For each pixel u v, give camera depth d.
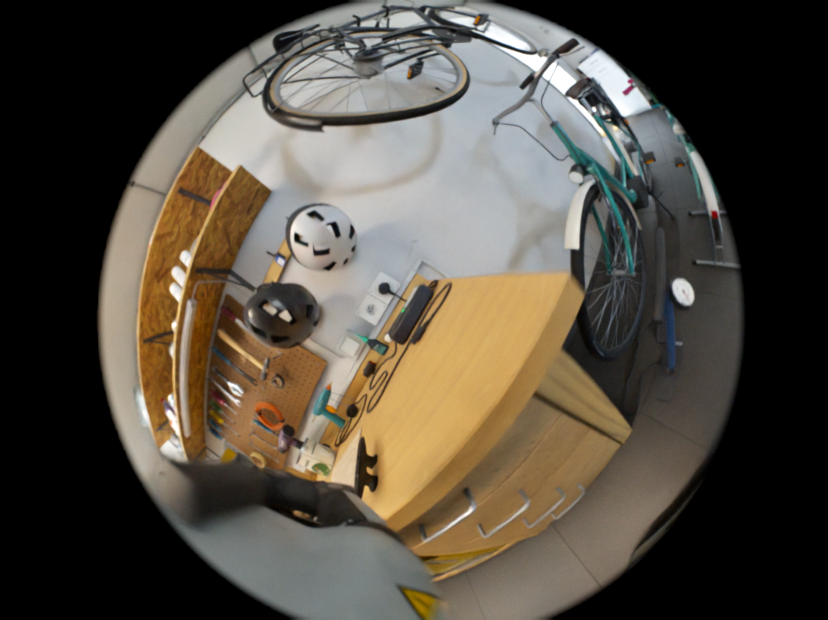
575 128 0.740
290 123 0.280
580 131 0.751
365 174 0.630
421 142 0.639
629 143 0.423
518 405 0.160
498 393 0.156
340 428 0.703
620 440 0.392
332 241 0.477
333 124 0.316
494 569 0.417
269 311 0.649
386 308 0.730
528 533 0.379
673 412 0.276
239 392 0.607
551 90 0.648
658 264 0.204
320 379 0.733
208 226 0.352
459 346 0.263
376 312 0.685
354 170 0.618
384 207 0.670
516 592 0.232
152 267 0.276
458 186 0.703
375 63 0.259
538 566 0.302
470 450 0.159
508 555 0.447
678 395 0.283
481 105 0.632
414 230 0.707
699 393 0.187
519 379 0.154
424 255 0.730
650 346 0.491
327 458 0.514
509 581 0.310
